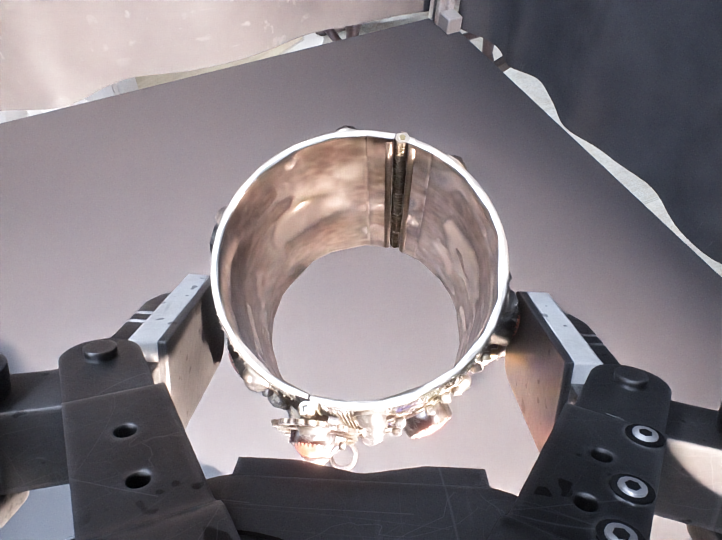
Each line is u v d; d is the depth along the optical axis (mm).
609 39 463
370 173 145
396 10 644
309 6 597
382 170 142
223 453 344
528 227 463
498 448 352
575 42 511
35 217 449
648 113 467
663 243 459
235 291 133
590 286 430
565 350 102
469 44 621
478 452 350
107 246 435
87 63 524
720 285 435
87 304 403
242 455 343
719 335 408
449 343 395
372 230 178
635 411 83
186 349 109
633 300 424
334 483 67
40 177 476
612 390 88
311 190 147
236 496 64
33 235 438
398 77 579
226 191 474
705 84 420
